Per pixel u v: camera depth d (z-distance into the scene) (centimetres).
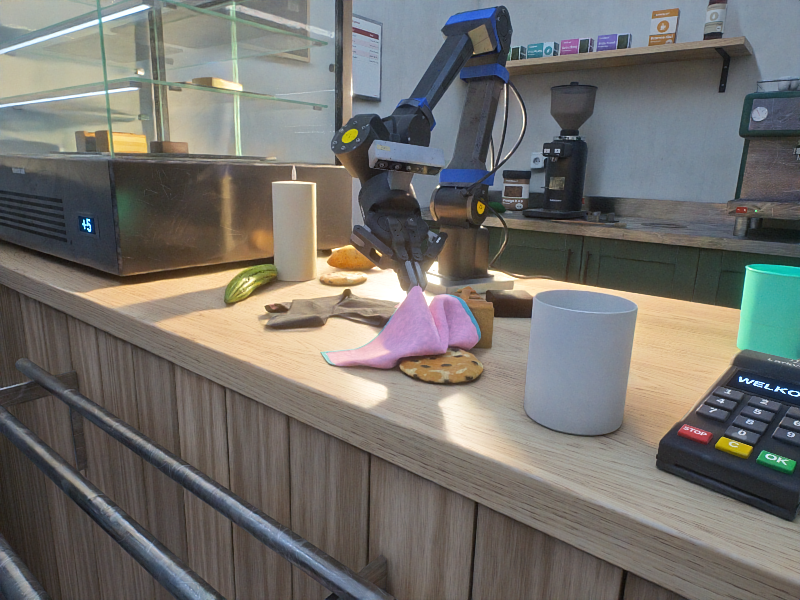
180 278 94.5
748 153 199.0
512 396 49.3
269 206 106.8
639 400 49.3
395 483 46.4
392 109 254.6
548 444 40.8
